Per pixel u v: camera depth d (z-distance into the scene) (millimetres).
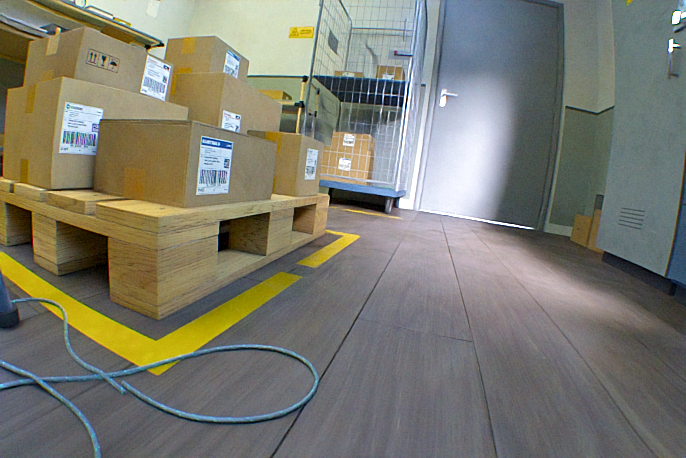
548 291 787
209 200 517
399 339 456
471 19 2533
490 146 2637
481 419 293
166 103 689
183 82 789
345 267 789
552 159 2500
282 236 788
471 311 597
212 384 299
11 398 188
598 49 2257
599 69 2272
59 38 461
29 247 530
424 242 1282
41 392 206
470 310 602
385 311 553
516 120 2555
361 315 524
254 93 925
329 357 387
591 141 2400
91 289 437
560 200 2533
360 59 2820
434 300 636
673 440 229
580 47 2309
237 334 406
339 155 2502
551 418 290
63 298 383
